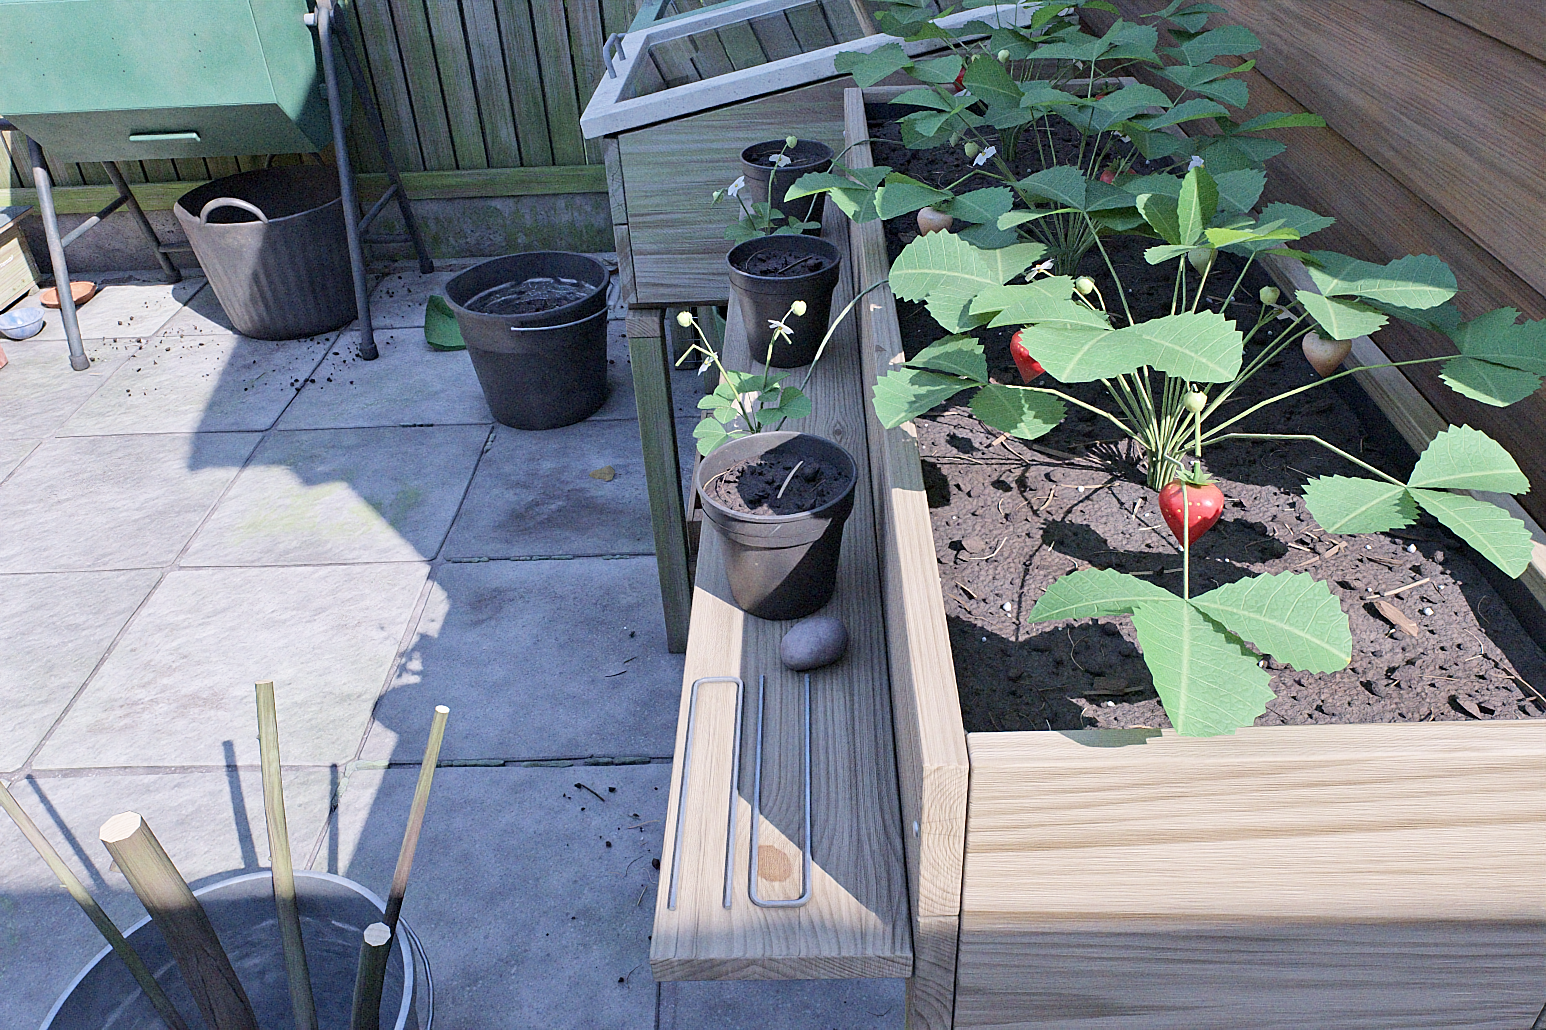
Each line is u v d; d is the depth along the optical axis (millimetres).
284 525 2066
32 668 1773
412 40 2770
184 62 2247
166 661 1773
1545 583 513
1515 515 552
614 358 2551
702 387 2423
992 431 690
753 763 598
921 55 1262
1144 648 406
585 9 2729
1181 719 406
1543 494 707
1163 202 587
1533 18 703
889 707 628
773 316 921
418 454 2249
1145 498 630
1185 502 505
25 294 2984
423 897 1395
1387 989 514
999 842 461
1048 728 496
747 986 1281
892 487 595
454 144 2927
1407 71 859
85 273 3097
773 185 1121
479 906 1381
